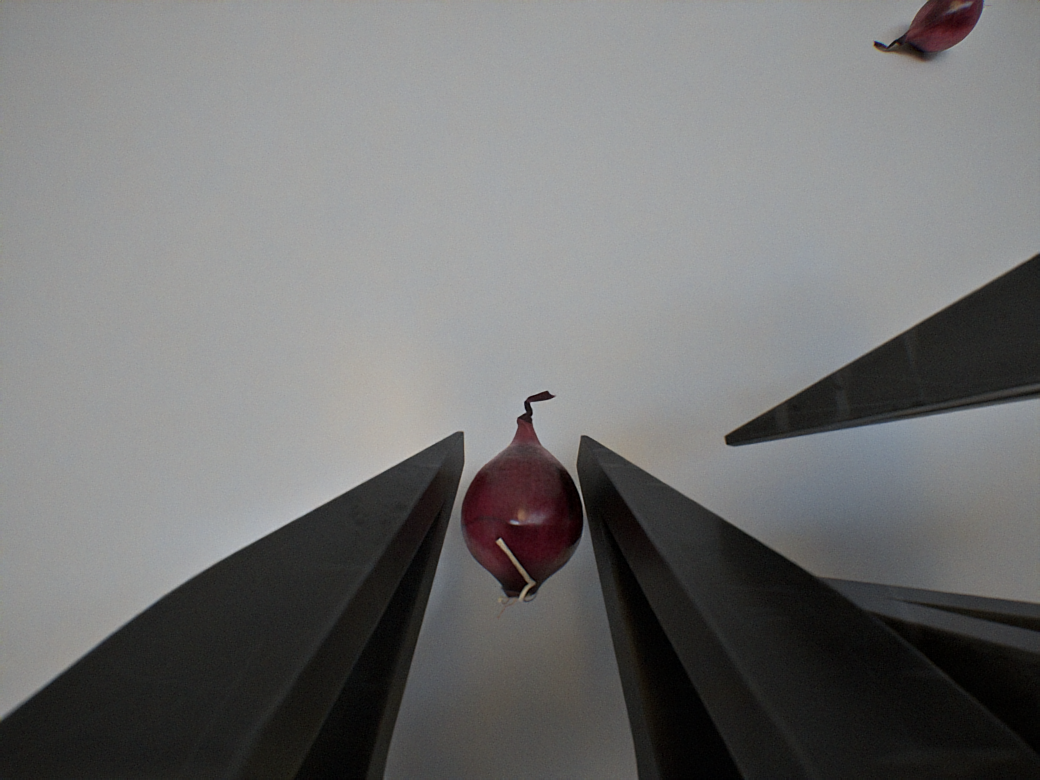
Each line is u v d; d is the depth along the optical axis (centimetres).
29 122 14.4
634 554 6.8
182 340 13.5
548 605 13.3
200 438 12.9
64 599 11.4
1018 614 5.7
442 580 13.0
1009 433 18.0
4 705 10.6
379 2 18.2
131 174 14.5
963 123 22.6
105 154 14.6
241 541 12.4
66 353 12.8
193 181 14.8
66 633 11.2
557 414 14.9
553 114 18.2
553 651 13.0
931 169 21.3
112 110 15.0
